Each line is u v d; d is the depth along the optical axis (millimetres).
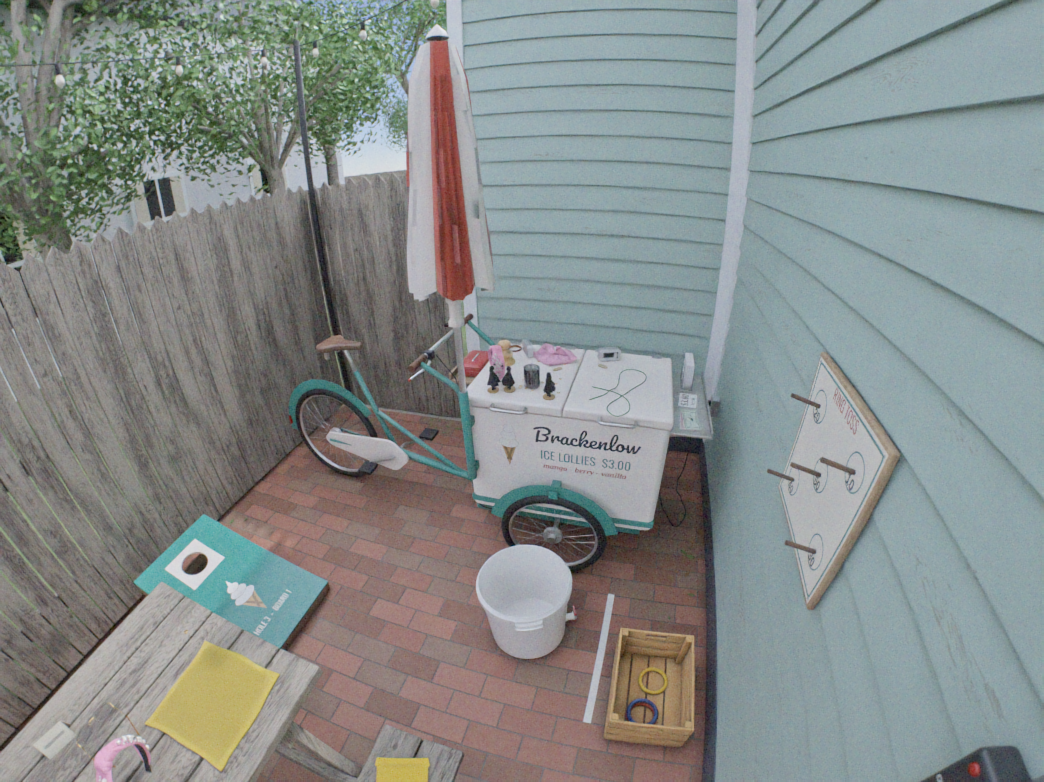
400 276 2893
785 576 1039
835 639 697
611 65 1929
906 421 603
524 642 1614
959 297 479
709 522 2192
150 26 3186
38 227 2823
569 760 1320
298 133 4719
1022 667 274
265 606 1767
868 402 742
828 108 910
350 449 2593
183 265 1931
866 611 615
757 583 1271
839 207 905
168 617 1017
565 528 2387
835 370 874
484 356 2200
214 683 865
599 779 1251
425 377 3254
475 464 1980
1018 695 266
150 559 1853
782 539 1124
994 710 286
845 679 616
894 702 460
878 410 699
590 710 1493
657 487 1825
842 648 663
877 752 457
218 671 896
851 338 850
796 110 1171
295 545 2250
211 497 2290
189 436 2113
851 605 684
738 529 1641
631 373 1999
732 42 1701
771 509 1265
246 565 1918
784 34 1204
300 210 2726
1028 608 285
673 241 2321
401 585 2053
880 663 527
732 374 2171
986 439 409
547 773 1280
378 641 1768
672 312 2524
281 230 2596
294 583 1912
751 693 1063
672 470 2786
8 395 1136
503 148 2299
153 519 1884
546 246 2528
